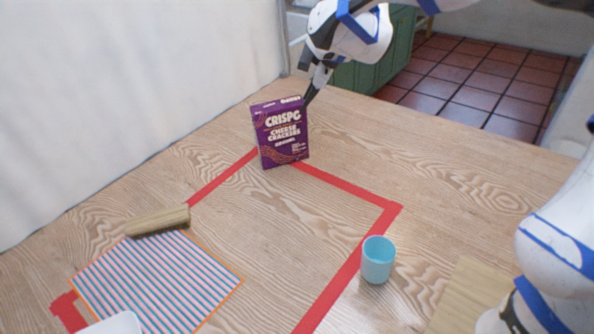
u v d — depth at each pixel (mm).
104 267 792
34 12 722
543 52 3342
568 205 334
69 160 909
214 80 1222
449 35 3868
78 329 681
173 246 824
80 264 807
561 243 320
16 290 763
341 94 1345
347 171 989
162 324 674
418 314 651
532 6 3219
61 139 873
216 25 1129
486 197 867
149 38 958
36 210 882
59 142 871
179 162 1088
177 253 807
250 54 1305
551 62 3161
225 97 1299
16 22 704
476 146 1028
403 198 888
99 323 657
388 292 691
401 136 1098
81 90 866
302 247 795
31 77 766
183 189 987
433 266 728
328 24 577
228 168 1044
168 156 1119
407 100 2822
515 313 491
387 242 682
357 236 807
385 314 657
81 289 750
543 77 2949
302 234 825
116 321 665
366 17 608
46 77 791
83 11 802
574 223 320
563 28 3155
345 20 548
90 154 953
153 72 1012
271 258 779
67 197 945
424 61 3380
